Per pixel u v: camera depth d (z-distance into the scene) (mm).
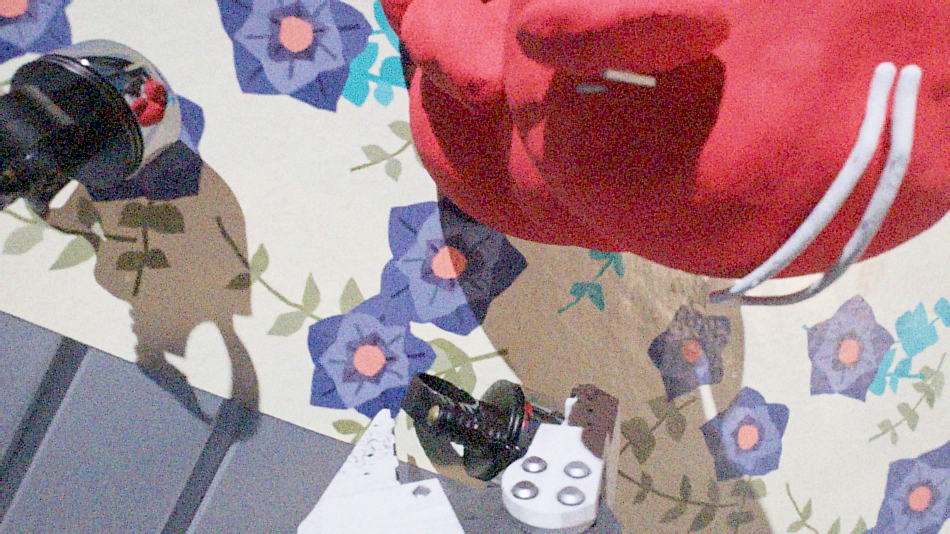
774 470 268
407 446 223
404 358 218
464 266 219
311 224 203
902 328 275
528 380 232
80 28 179
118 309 192
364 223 208
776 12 74
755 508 268
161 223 192
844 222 84
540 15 72
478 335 224
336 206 204
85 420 195
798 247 82
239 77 191
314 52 196
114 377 195
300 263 204
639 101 83
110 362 194
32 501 194
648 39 69
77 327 190
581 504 127
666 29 68
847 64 75
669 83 80
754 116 77
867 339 271
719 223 86
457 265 218
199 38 187
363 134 203
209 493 209
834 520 281
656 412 248
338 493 152
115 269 190
